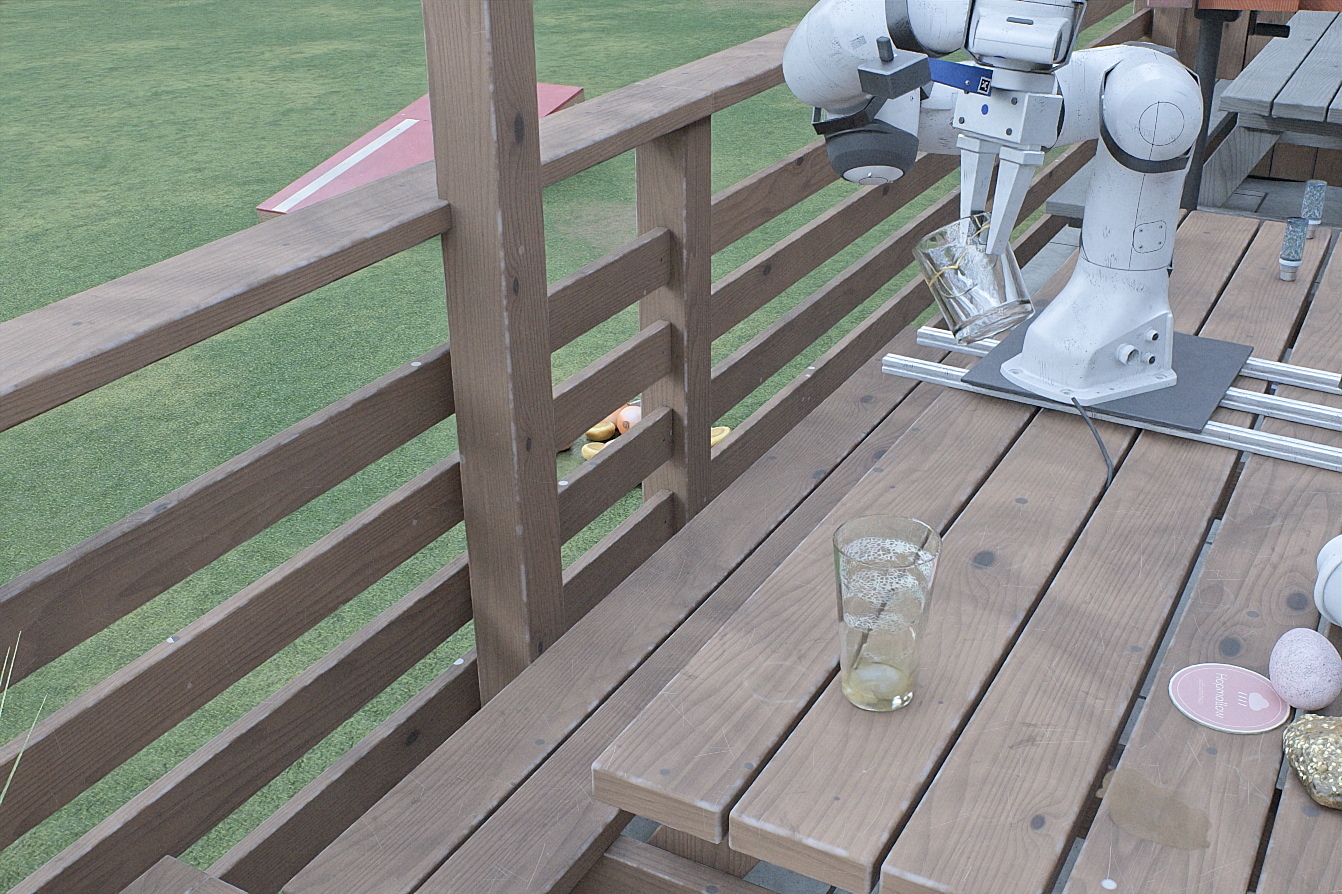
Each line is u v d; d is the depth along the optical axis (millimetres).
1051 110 1180
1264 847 1142
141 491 3195
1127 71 1585
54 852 2132
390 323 4120
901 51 1149
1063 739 1159
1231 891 999
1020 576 1389
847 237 2892
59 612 1322
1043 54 1111
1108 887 1006
